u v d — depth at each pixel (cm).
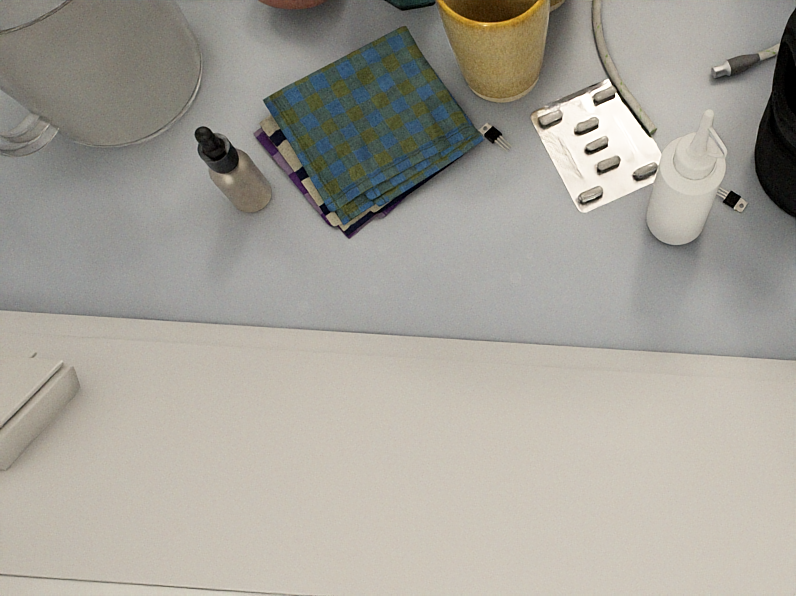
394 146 63.4
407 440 50.6
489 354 59.2
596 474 48.7
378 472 48.0
